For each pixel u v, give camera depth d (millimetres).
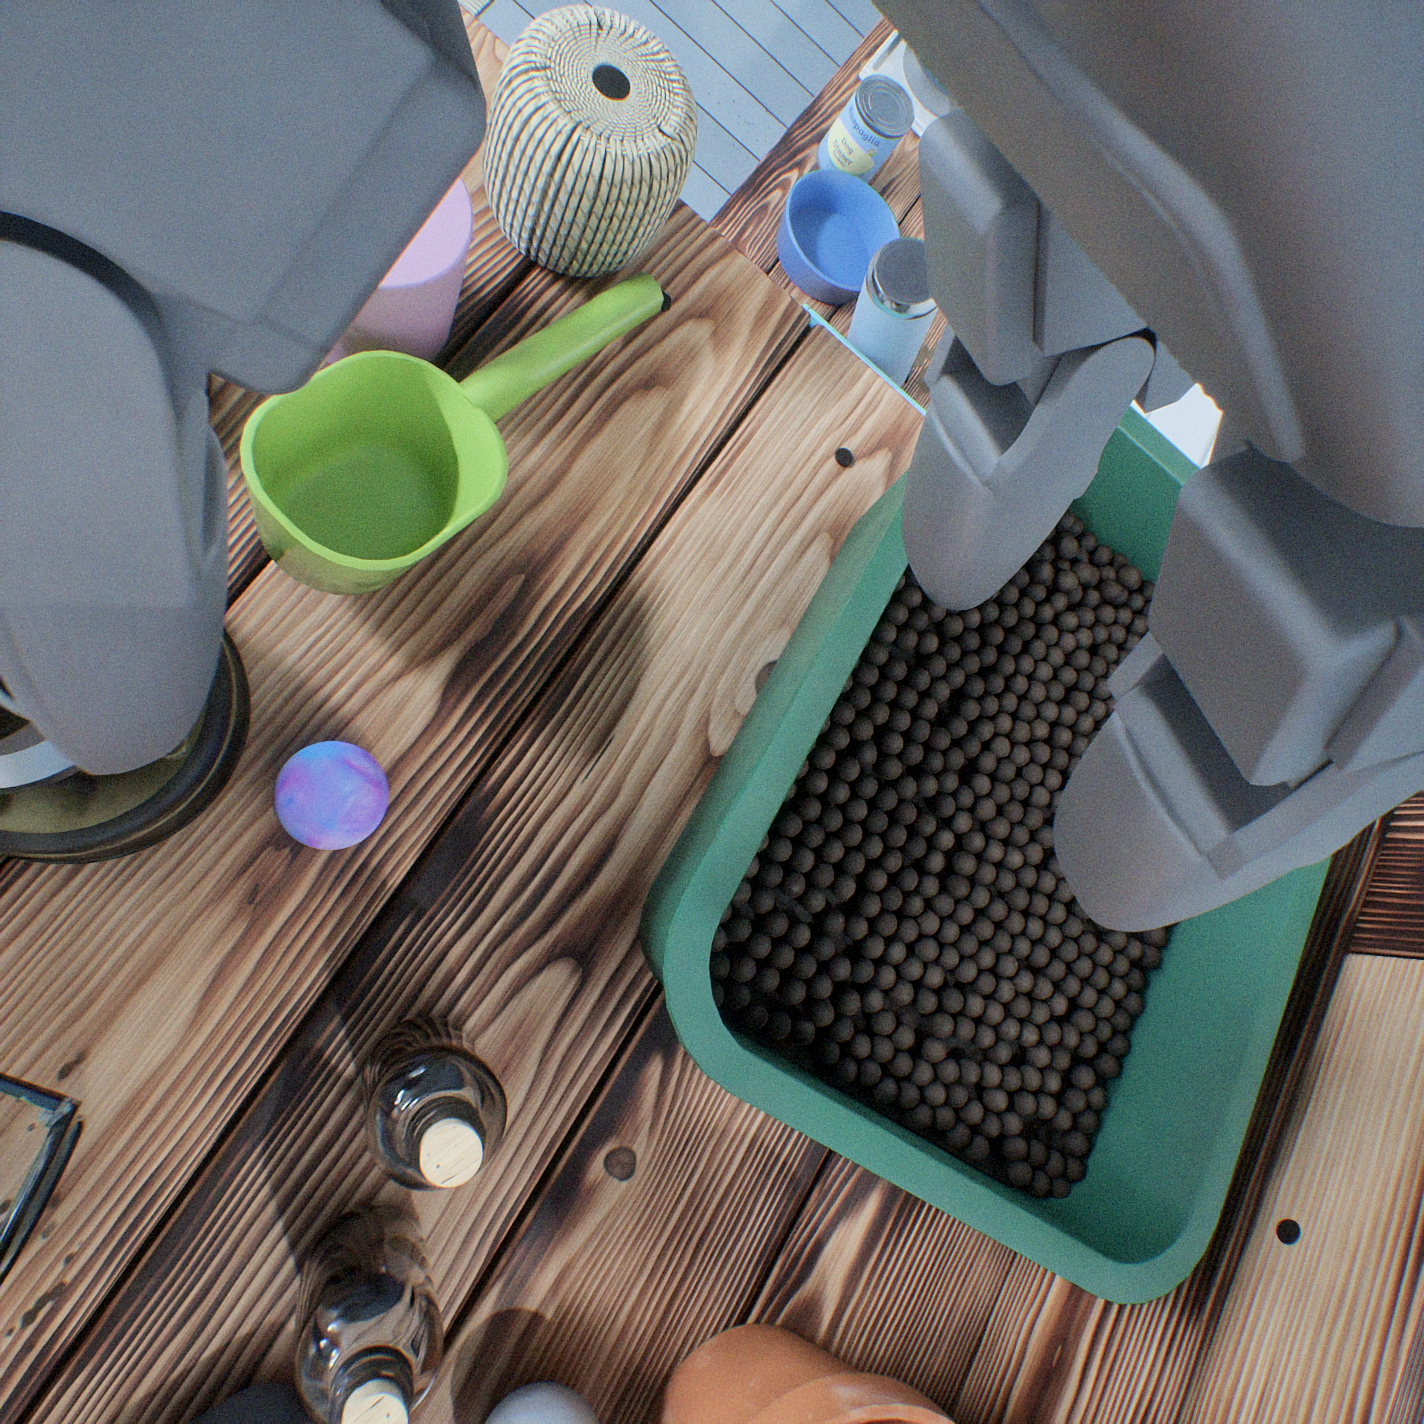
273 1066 320
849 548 391
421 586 352
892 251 907
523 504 370
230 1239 302
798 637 380
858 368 438
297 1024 319
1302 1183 336
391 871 335
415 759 343
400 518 342
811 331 432
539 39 320
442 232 305
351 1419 221
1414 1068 329
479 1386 323
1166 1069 344
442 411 331
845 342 1001
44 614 66
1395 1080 332
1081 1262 289
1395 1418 278
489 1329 326
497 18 1338
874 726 343
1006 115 53
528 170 334
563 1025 350
